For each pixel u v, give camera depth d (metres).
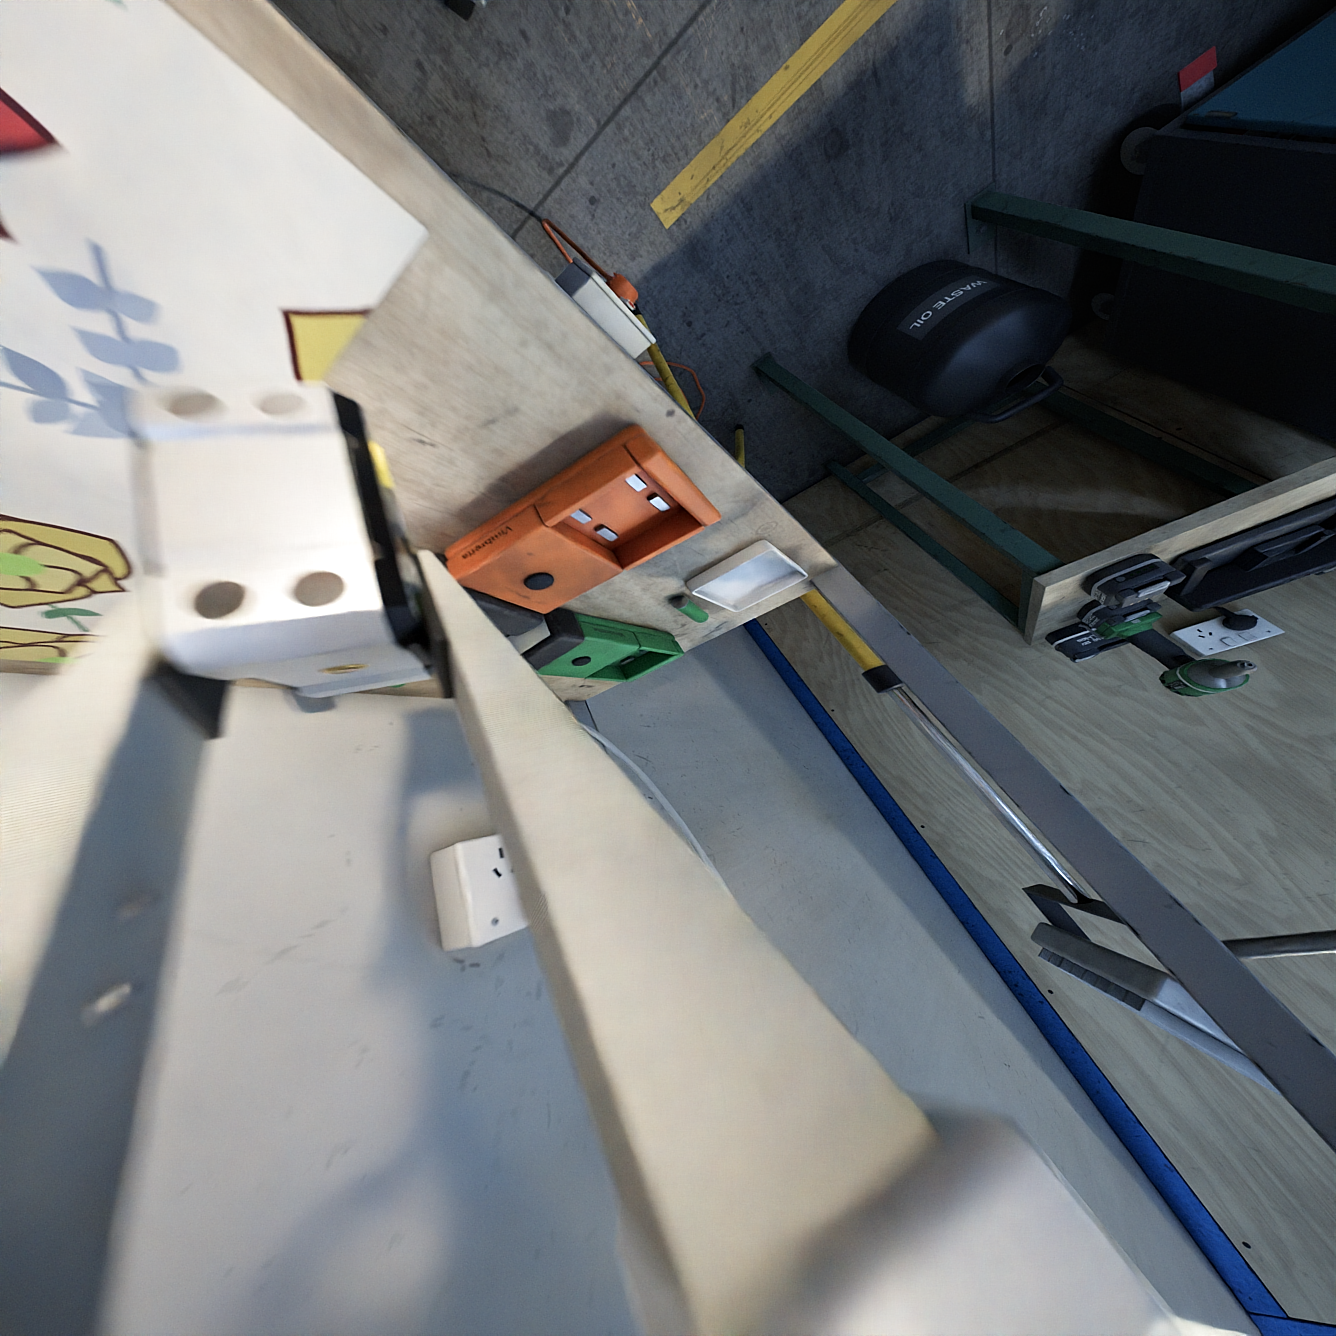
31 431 0.149
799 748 1.119
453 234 0.132
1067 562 1.124
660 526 0.263
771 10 0.614
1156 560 0.606
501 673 0.067
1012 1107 0.676
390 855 0.318
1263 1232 0.741
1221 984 0.230
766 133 0.725
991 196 0.875
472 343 0.160
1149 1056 0.852
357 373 0.159
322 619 0.062
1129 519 1.080
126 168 0.106
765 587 0.399
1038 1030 0.934
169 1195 0.181
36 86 0.094
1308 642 0.879
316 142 0.110
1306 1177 0.733
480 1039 0.282
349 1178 0.213
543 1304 0.227
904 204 0.869
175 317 0.132
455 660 0.071
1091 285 1.147
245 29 0.094
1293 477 0.546
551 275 0.822
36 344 0.130
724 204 0.796
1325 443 0.937
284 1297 0.183
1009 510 1.226
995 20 0.677
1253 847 0.850
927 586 1.289
